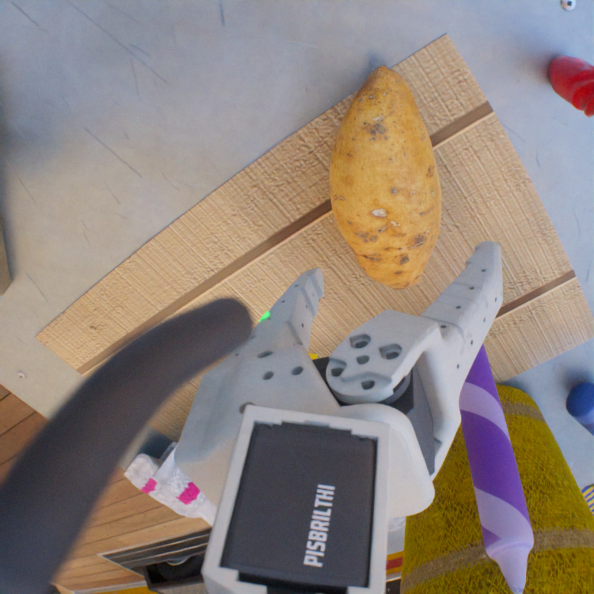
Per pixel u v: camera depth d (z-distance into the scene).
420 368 0.137
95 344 0.347
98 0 0.206
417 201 0.219
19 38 0.215
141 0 0.207
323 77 0.231
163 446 0.425
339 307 0.318
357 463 0.093
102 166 0.263
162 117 0.245
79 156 0.259
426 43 0.218
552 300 0.308
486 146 0.247
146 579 2.999
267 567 0.076
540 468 0.287
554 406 0.377
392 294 0.310
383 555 0.079
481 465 0.216
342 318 0.323
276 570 0.076
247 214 0.279
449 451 0.317
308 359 0.131
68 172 0.265
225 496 0.086
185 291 0.314
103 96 0.237
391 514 0.133
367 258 0.244
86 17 0.211
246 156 0.258
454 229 0.280
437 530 0.279
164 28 0.216
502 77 0.225
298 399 0.119
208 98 0.239
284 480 0.090
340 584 0.075
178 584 2.796
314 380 0.123
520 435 0.308
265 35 0.219
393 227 0.226
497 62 0.221
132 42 0.220
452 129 0.243
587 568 0.225
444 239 0.284
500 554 0.184
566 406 0.357
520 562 0.179
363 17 0.212
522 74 0.223
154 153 0.258
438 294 0.309
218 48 0.223
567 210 0.269
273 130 0.249
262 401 0.123
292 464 0.092
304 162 0.258
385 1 0.207
